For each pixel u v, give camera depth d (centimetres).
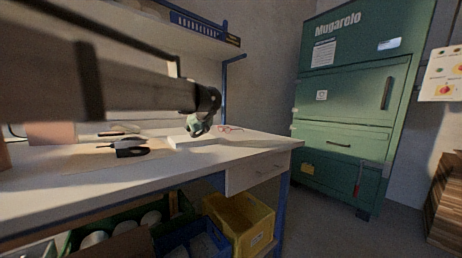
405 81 109.6
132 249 65.6
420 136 147.7
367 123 126.3
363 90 126.2
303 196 169.6
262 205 93.7
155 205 104.6
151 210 103.4
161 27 73.6
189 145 60.2
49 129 55.7
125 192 29.9
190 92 28.7
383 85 116.4
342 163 142.2
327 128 149.5
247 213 106.9
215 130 103.8
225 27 118.9
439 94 97.1
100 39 78.6
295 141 77.0
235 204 118.2
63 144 58.0
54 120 12.1
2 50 9.6
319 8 206.8
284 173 83.4
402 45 106.0
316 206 152.9
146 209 101.1
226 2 120.8
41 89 11.3
